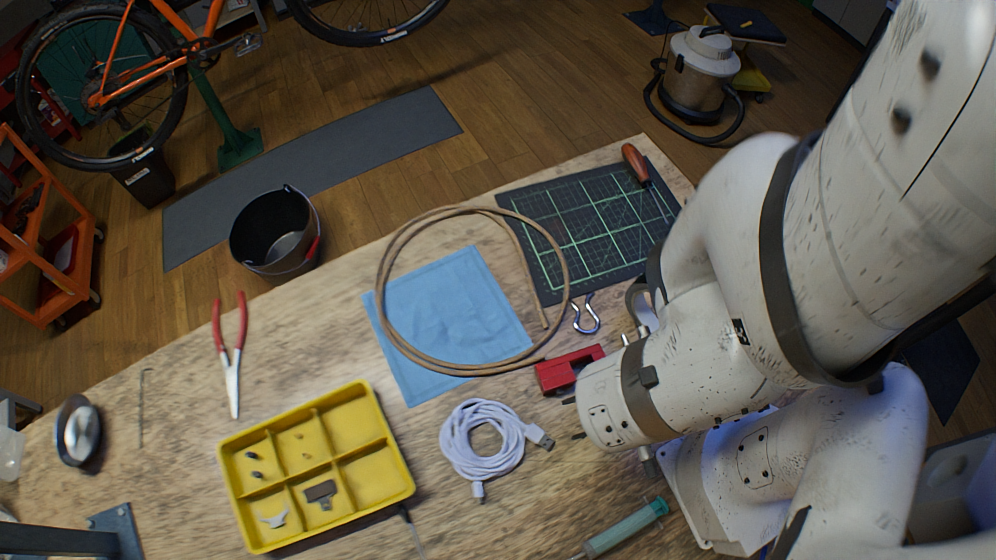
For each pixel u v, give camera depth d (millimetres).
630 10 2481
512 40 2276
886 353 147
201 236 1693
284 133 1976
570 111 1970
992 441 175
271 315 523
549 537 401
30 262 1694
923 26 62
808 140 149
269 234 1619
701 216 206
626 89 2056
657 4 2268
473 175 1789
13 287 1614
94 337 1468
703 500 355
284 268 1423
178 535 385
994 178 58
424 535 404
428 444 450
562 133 1898
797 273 138
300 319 520
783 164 157
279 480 409
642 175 587
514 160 1824
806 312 139
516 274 543
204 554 377
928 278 90
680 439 438
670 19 2430
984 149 57
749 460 308
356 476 431
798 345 144
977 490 160
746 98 2059
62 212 1860
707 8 1799
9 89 1504
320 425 443
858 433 184
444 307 524
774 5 2721
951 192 70
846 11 2352
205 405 466
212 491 415
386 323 509
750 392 221
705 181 209
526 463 439
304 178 1815
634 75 2116
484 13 2444
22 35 1477
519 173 1789
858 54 2469
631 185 604
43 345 1442
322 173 1823
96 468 413
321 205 1744
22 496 372
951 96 60
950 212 73
